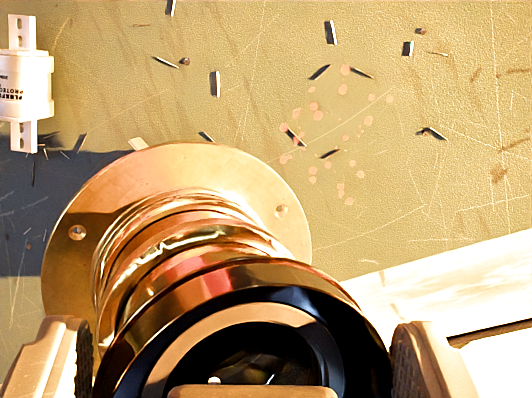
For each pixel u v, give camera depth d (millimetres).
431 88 330
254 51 353
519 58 317
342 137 347
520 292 338
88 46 380
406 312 356
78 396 198
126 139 383
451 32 323
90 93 384
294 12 343
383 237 349
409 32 329
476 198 333
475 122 327
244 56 355
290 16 344
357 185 349
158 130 376
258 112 358
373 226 350
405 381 203
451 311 349
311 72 346
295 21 344
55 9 382
